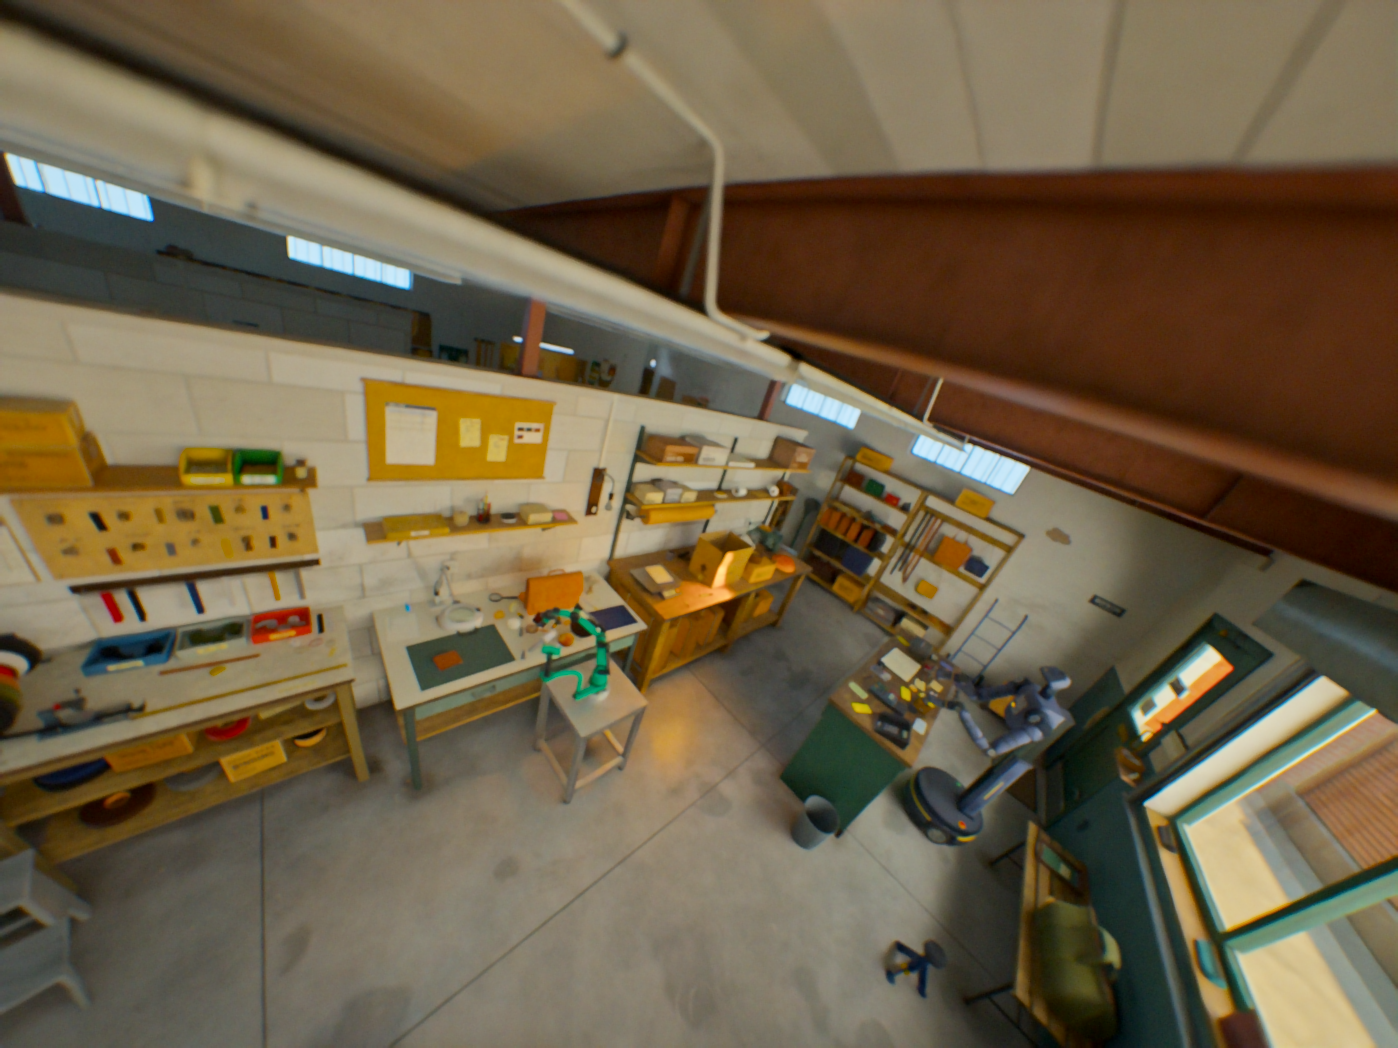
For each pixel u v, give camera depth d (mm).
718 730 3030
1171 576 3476
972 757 3547
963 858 2586
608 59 607
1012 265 620
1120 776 2356
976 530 4635
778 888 2120
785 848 2339
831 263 841
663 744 2772
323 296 2970
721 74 567
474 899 1688
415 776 1936
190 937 1297
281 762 1728
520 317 6531
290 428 1441
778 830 2433
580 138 917
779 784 2744
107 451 1139
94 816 1323
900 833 2640
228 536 1454
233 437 1338
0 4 269
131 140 313
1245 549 2701
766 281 964
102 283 2221
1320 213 403
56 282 2104
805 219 868
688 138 781
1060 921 1776
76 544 1175
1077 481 3406
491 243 575
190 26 843
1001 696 2580
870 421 5426
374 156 1559
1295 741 1775
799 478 6352
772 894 2083
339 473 1632
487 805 2060
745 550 3252
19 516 1064
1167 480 1872
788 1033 1585
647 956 1697
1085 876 2223
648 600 2822
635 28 528
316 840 1675
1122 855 2124
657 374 8464
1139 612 3666
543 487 2408
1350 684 1285
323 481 1604
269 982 1276
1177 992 1374
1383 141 326
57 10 932
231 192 358
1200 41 312
